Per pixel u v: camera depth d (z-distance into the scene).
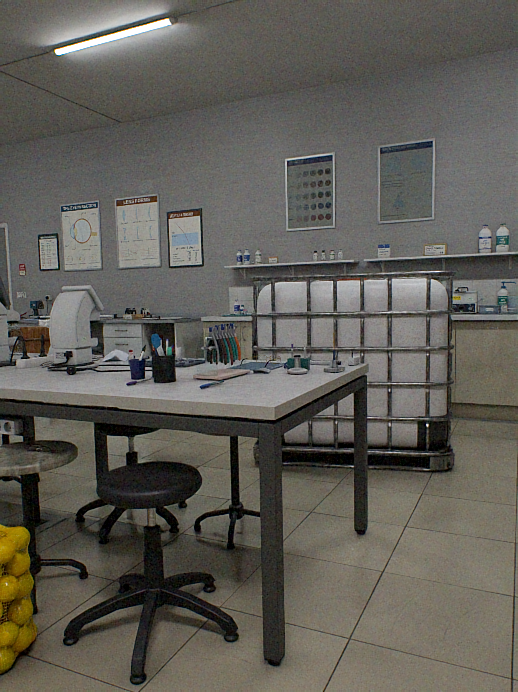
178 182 6.234
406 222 5.230
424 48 4.702
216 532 2.520
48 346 5.122
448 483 3.106
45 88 5.402
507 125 4.795
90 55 4.700
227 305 6.123
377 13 4.102
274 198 5.767
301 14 4.093
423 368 3.283
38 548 2.395
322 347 3.362
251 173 5.849
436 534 2.450
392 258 5.121
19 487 3.194
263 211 5.834
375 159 5.295
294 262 5.743
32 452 2.020
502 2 3.984
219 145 5.975
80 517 2.674
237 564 2.212
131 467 1.839
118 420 1.740
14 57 4.707
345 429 3.429
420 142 5.100
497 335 4.456
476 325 4.516
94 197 6.752
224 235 6.055
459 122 4.953
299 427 3.474
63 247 7.029
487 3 3.994
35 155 7.085
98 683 1.540
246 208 5.913
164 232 6.377
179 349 2.761
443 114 5.003
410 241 5.232
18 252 7.374
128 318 6.120
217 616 1.720
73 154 6.824
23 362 2.511
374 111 5.255
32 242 7.251
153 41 4.470
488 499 2.852
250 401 1.590
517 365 4.416
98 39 4.366
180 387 1.872
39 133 6.833
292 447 3.471
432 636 1.720
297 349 3.391
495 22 4.276
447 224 5.079
